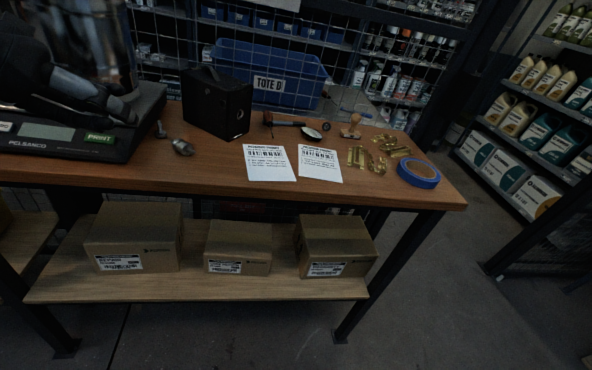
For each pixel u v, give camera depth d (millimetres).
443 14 2131
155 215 860
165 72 2608
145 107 595
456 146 2927
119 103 429
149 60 2123
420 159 796
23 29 368
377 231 1348
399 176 697
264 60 1151
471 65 839
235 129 664
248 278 934
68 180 491
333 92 1240
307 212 1483
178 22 2354
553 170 2028
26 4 431
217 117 635
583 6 1969
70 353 1018
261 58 1145
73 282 811
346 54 2683
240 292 889
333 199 600
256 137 708
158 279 869
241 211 1384
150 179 512
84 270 845
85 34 469
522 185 2350
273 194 570
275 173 600
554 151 2060
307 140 749
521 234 1580
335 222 1027
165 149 593
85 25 463
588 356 1385
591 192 1267
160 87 689
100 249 761
